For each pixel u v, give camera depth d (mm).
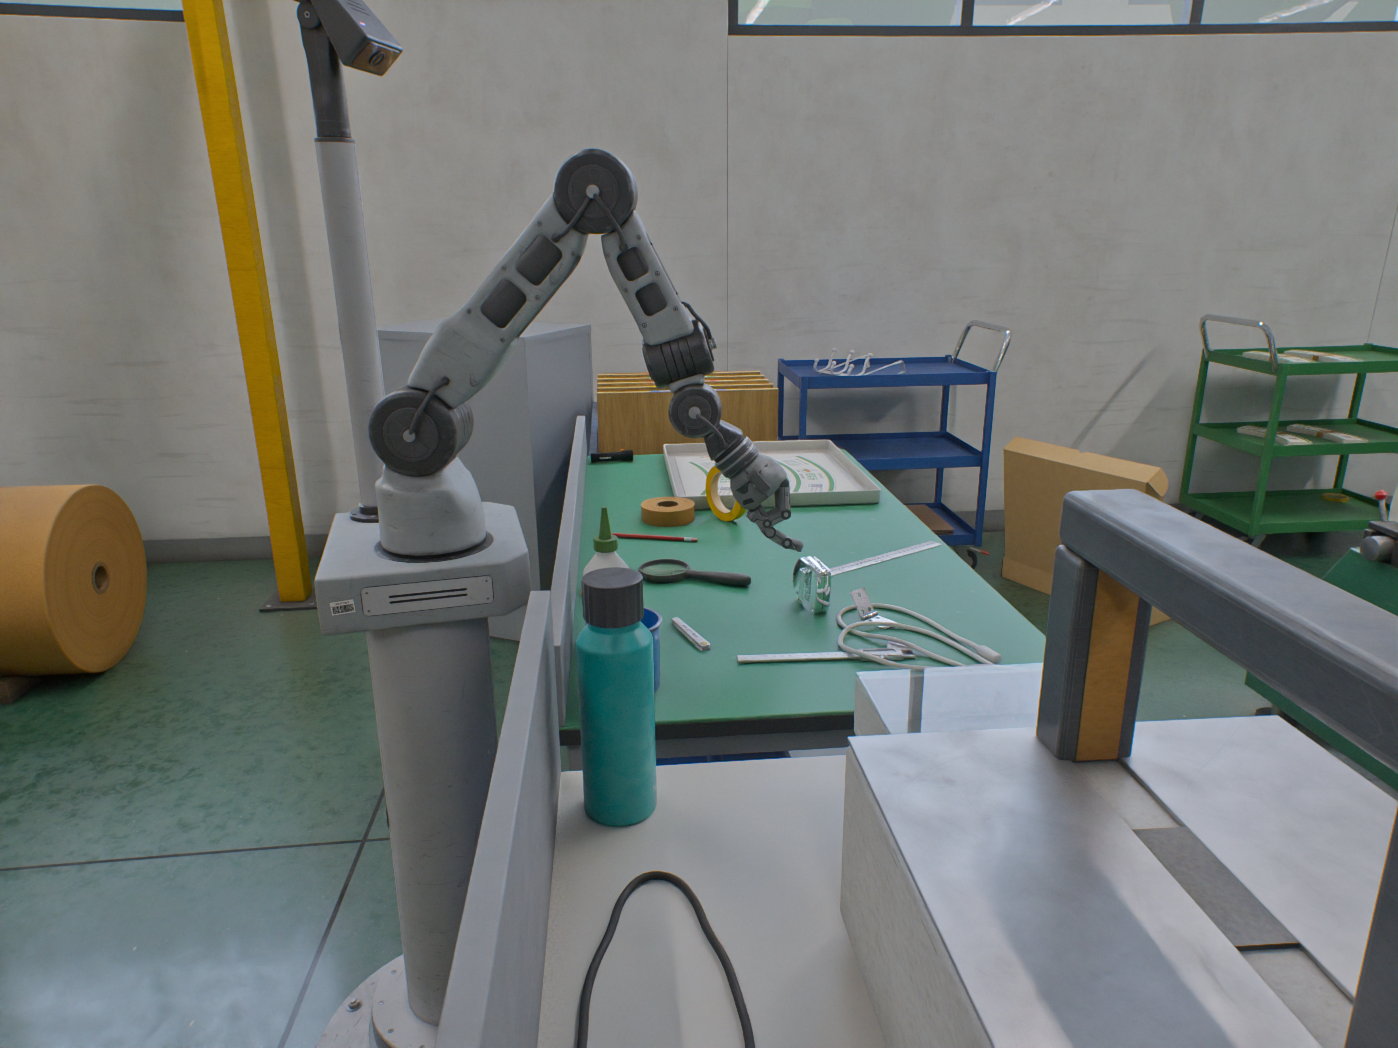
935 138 3785
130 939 1900
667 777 969
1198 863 575
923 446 3889
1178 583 527
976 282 3972
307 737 2621
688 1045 657
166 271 3656
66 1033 1689
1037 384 4131
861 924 684
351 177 1332
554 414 3071
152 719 2729
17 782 2436
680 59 3608
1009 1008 469
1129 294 4052
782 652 1248
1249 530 3824
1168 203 3954
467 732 1375
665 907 786
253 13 3433
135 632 3193
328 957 1841
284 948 1866
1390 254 4114
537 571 3092
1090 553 622
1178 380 4190
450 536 1291
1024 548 3633
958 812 622
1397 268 4136
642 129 3667
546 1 3508
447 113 3585
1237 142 3909
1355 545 4104
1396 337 4229
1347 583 2365
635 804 885
